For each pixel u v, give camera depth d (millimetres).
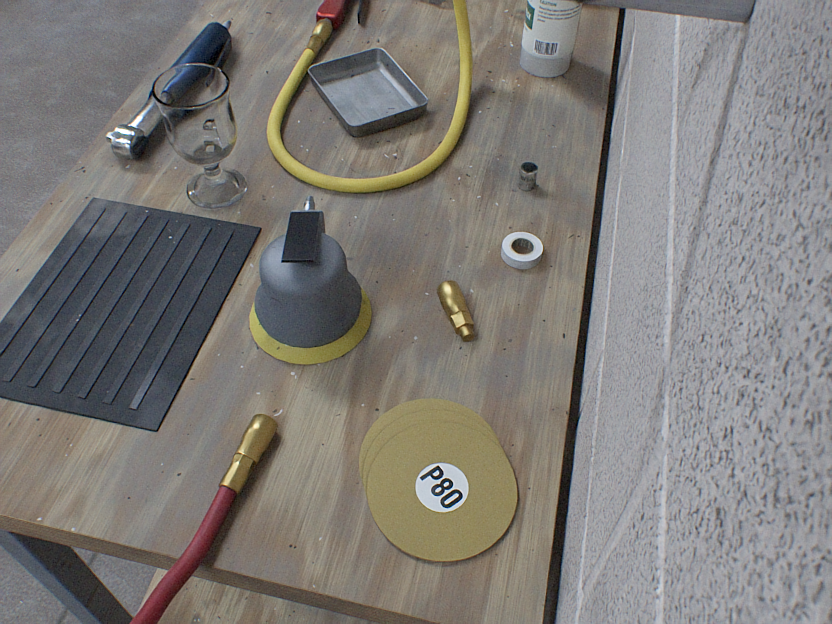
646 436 367
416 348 723
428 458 645
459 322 722
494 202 852
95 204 840
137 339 723
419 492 625
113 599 1033
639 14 873
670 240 408
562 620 541
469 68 959
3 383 691
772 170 243
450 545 597
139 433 662
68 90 2451
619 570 369
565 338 732
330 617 1205
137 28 2686
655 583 295
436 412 676
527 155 905
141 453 650
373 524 612
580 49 1049
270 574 586
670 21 575
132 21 2715
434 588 580
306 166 888
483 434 662
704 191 338
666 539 288
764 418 207
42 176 2188
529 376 704
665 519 297
